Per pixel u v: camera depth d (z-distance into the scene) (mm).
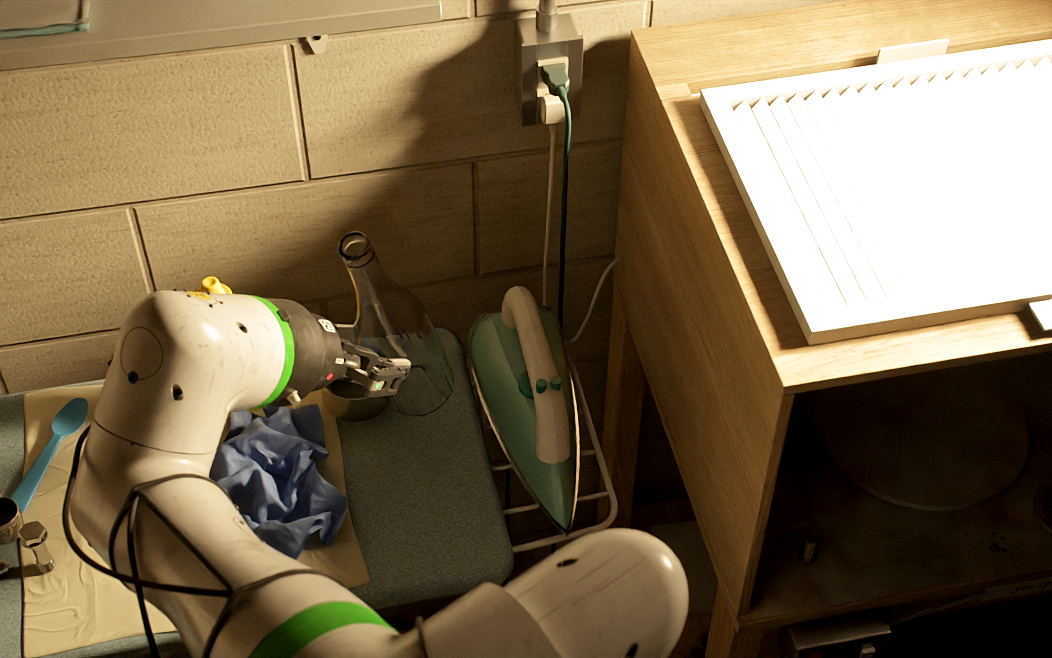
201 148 1704
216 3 1333
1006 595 1746
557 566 1014
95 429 1253
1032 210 1498
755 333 1405
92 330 1873
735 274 1441
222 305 1273
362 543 1596
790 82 1607
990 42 1695
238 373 1266
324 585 1055
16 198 1700
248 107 1677
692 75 1643
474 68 1706
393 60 1673
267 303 1339
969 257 1438
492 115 1762
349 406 1684
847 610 1654
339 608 1022
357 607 1034
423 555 1587
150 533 1169
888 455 1757
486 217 1881
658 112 1633
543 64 1651
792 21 1710
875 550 1694
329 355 1408
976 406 1809
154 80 1624
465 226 1884
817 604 1645
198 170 1726
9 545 1591
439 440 1690
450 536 1603
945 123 1576
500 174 1833
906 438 1775
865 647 1664
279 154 1734
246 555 1105
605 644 983
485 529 1610
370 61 1667
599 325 2081
